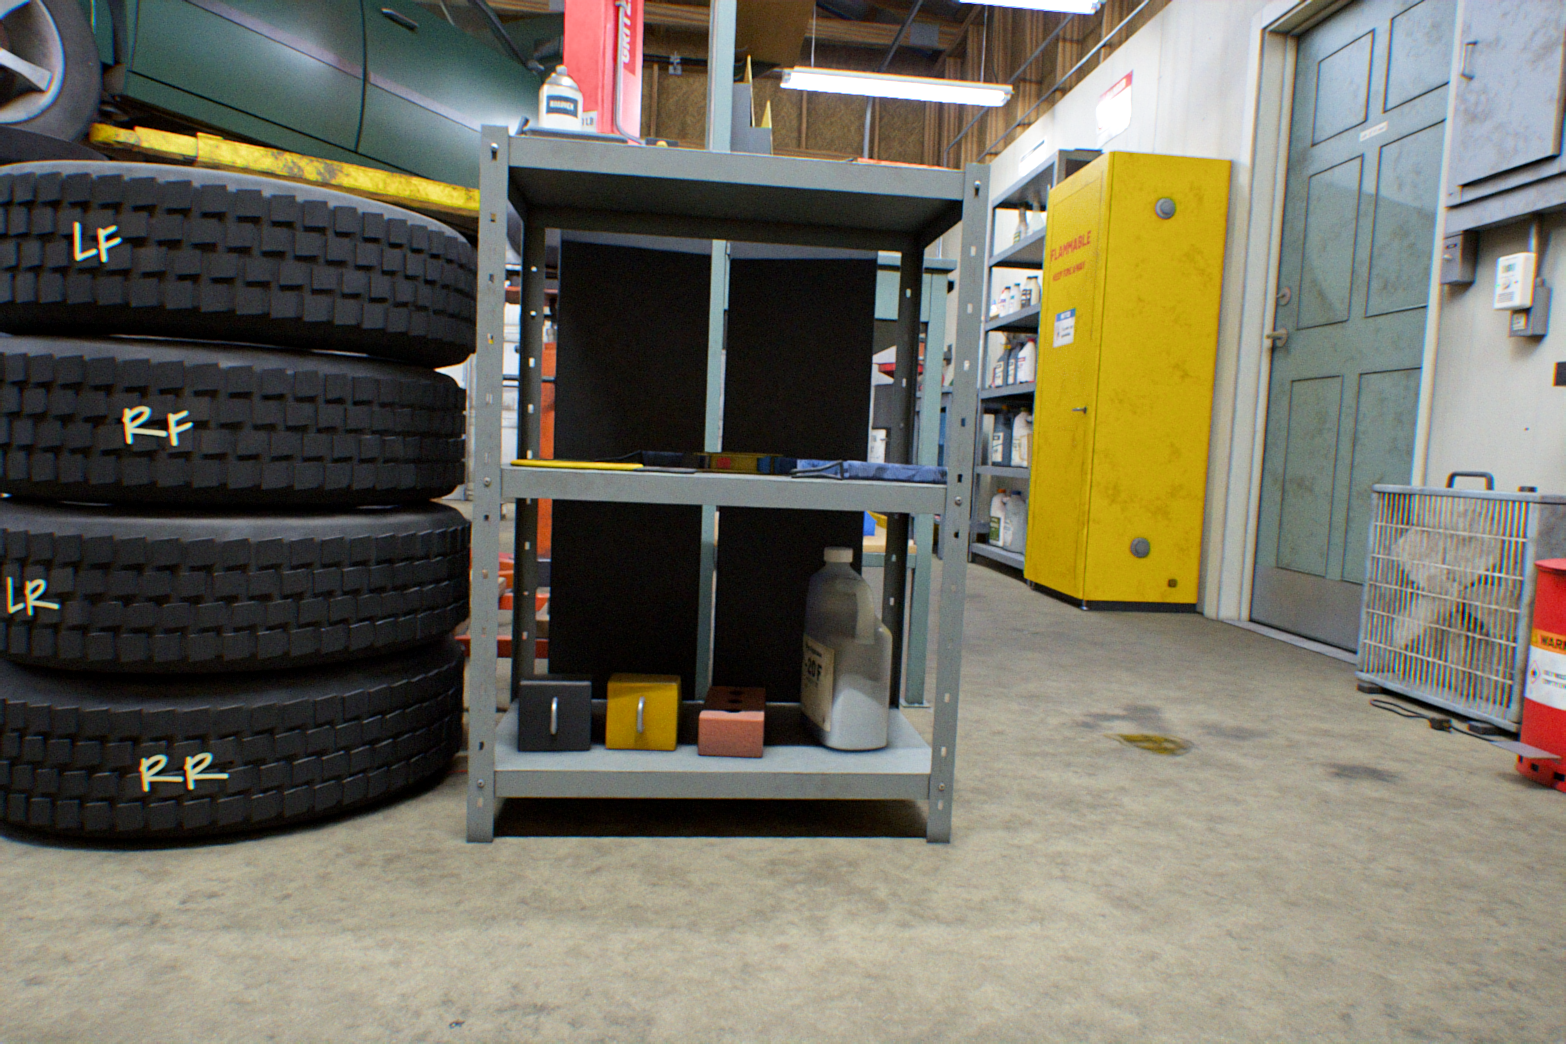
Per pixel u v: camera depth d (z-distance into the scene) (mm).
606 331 1702
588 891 1214
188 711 1260
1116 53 4650
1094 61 5210
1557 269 2267
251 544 1269
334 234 1303
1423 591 2635
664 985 1012
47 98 2797
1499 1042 978
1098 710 2218
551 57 4576
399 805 1465
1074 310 3837
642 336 1710
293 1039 894
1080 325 3776
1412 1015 1019
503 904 1171
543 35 5507
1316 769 1851
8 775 1269
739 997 996
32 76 2770
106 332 1268
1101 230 3618
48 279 1211
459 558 1555
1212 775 1786
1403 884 1346
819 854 1357
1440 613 2455
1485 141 2318
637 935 1112
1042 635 3138
